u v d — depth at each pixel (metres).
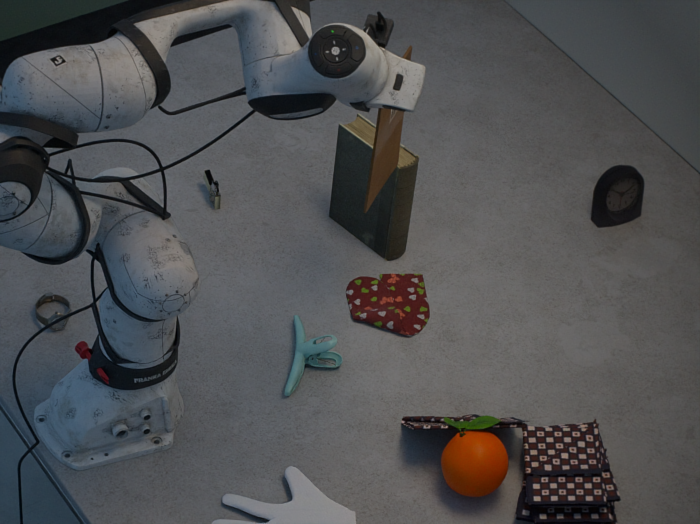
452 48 3.632
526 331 3.122
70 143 2.433
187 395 2.989
